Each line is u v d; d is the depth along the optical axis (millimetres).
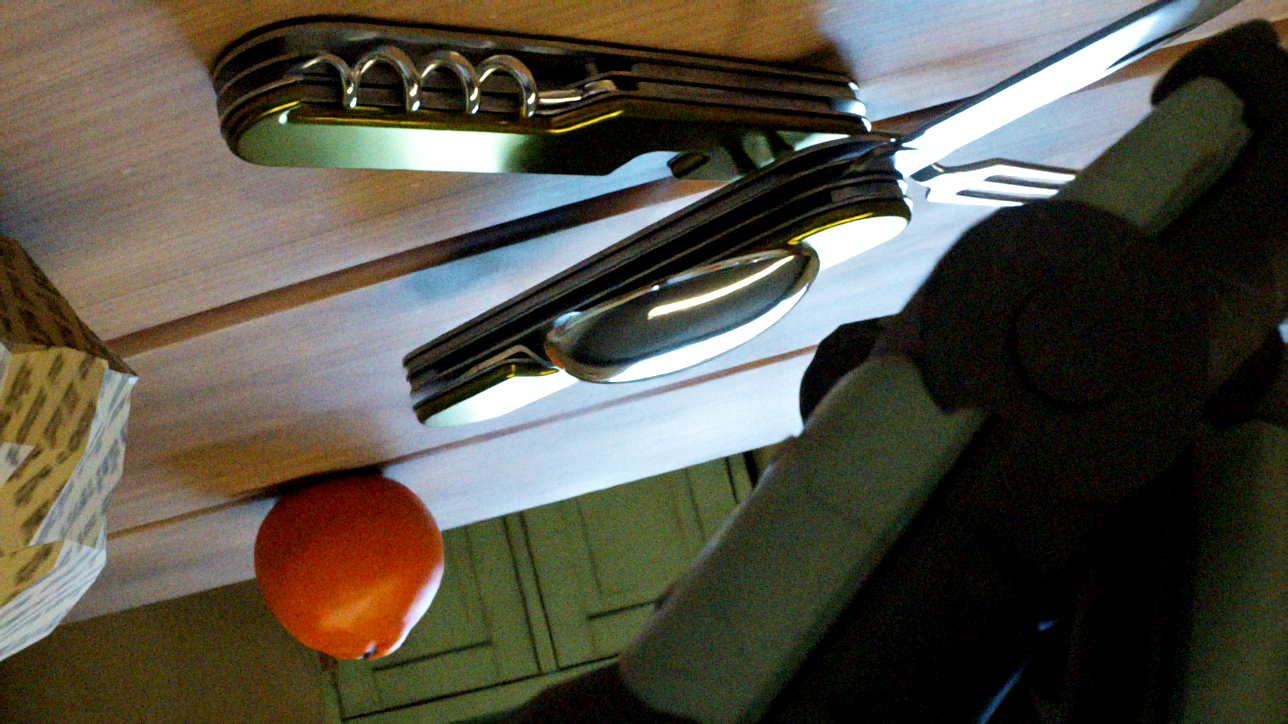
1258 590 83
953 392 79
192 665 2570
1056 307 80
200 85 179
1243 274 83
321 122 175
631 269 244
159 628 2589
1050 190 279
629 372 236
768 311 226
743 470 1918
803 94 222
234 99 175
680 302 220
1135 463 78
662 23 198
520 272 292
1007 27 228
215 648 2571
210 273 247
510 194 248
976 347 79
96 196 203
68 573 195
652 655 76
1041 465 78
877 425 78
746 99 214
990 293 80
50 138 181
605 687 77
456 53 182
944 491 77
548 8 185
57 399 181
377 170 223
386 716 1914
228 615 2579
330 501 432
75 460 185
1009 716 144
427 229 254
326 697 1927
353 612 429
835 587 75
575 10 187
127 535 460
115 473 200
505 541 1937
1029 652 80
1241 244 83
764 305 224
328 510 430
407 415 390
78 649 2600
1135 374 80
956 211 328
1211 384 85
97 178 197
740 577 76
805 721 73
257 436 371
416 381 276
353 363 326
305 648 2553
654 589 1911
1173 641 82
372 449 422
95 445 194
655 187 269
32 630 202
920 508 76
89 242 218
